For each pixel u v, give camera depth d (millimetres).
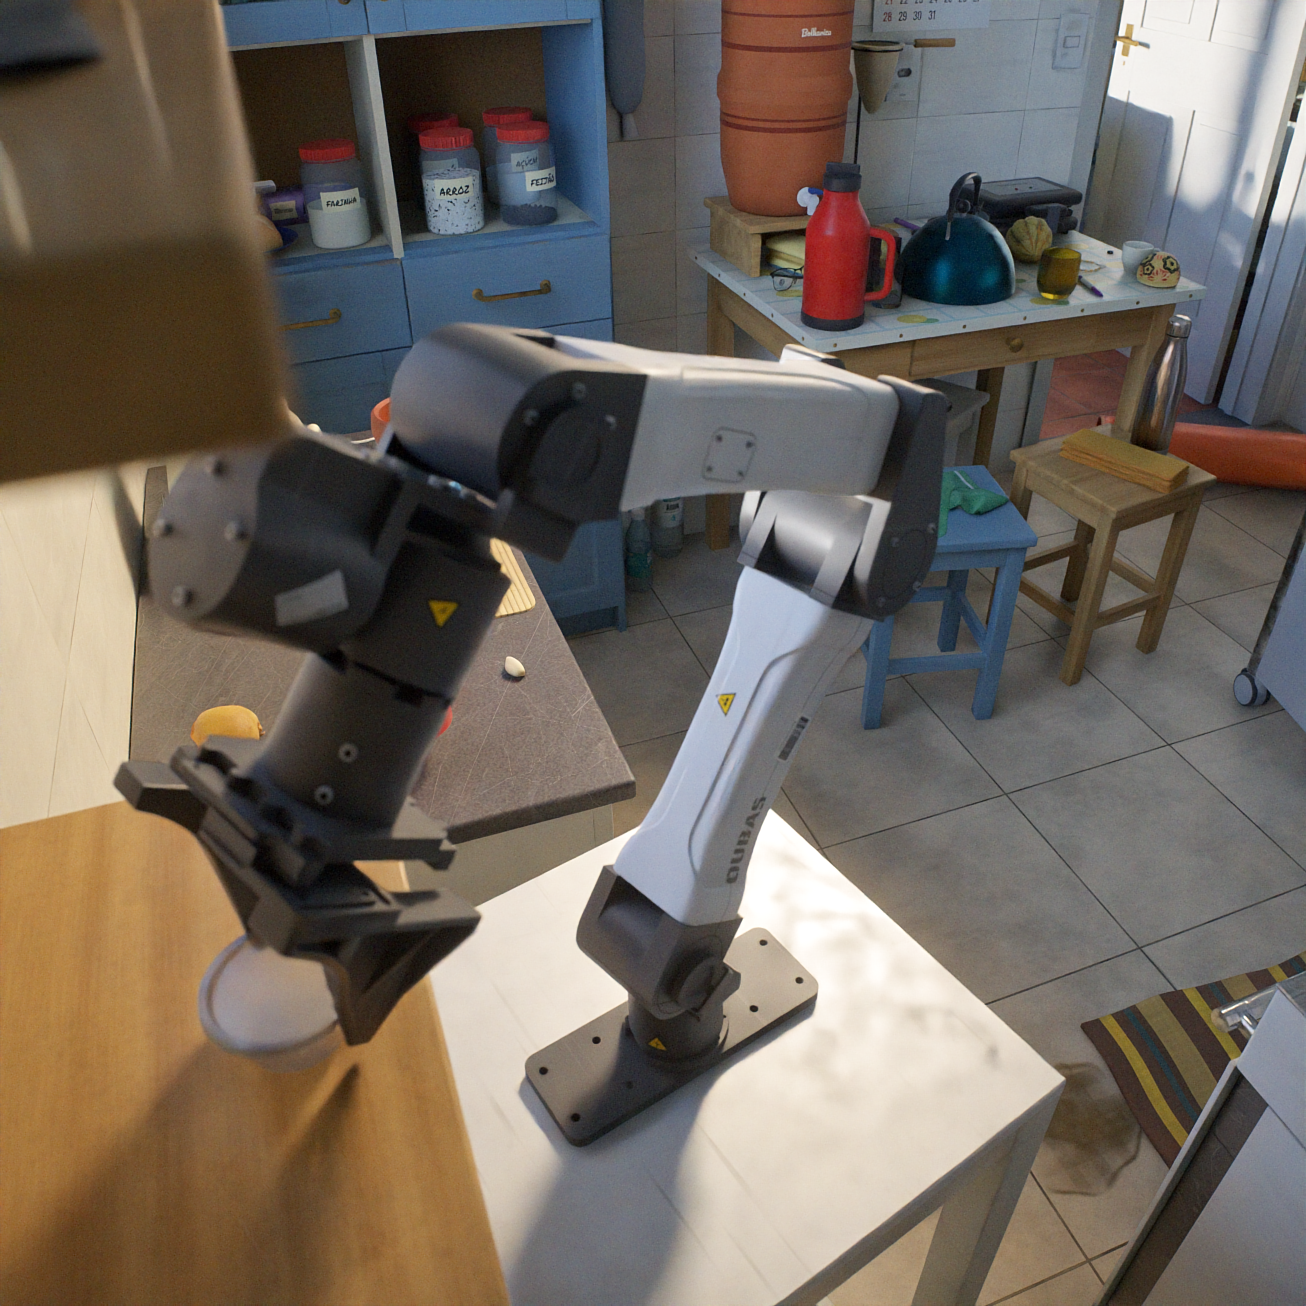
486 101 2137
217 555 325
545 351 388
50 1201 399
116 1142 419
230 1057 450
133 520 1223
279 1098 435
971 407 2478
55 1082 440
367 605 355
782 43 1993
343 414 2016
